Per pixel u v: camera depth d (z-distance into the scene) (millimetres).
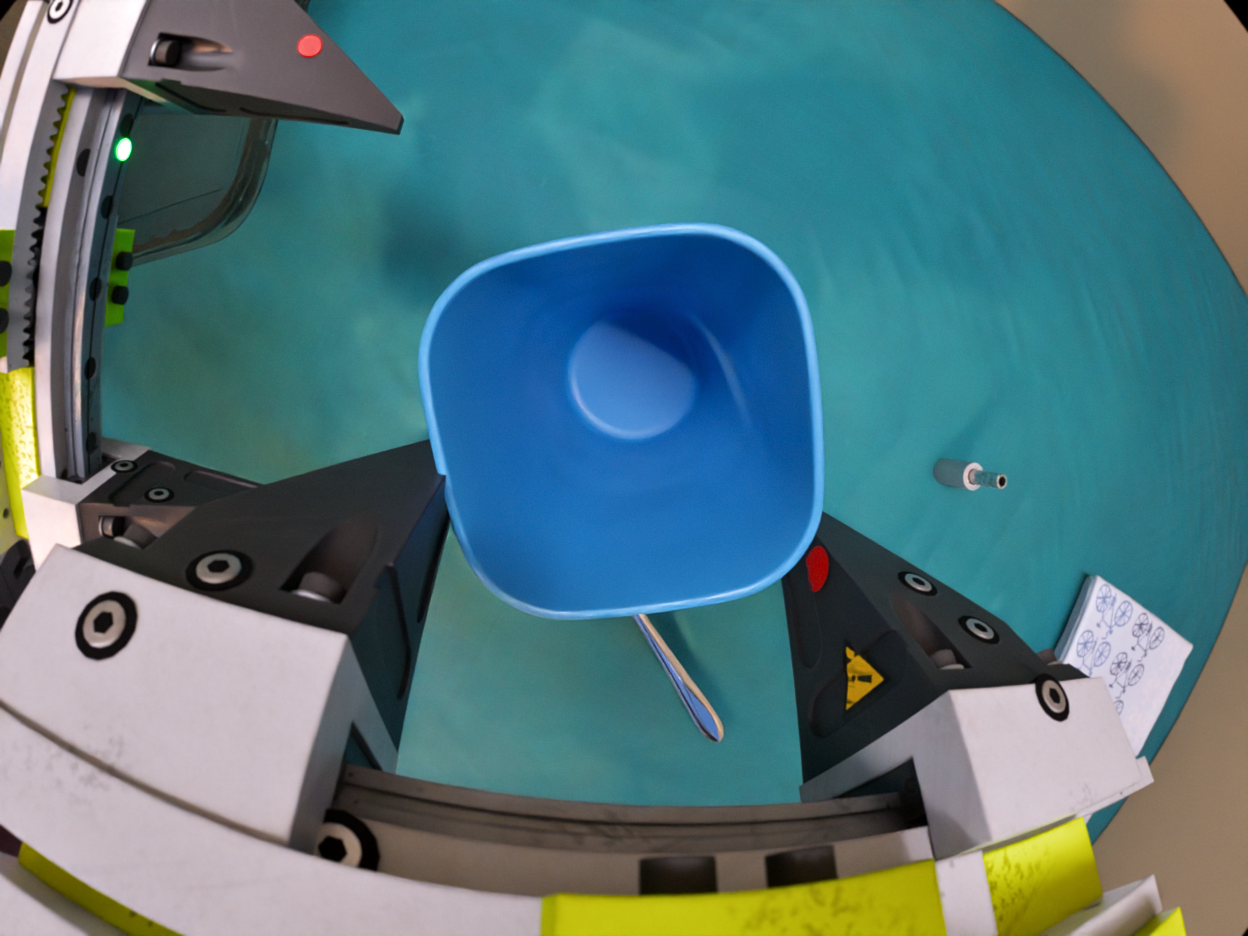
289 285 217
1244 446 231
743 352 113
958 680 58
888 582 82
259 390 222
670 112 210
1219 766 192
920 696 58
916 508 232
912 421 227
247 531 55
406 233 215
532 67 206
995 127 209
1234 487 235
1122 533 236
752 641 238
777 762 247
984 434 228
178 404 222
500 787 247
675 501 129
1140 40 138
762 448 110
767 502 102
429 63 204
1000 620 76
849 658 76
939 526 233
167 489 99
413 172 212
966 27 200
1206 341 222
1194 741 228
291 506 63
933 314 222
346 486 72
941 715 53
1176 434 230
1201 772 206
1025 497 232
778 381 93
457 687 240
